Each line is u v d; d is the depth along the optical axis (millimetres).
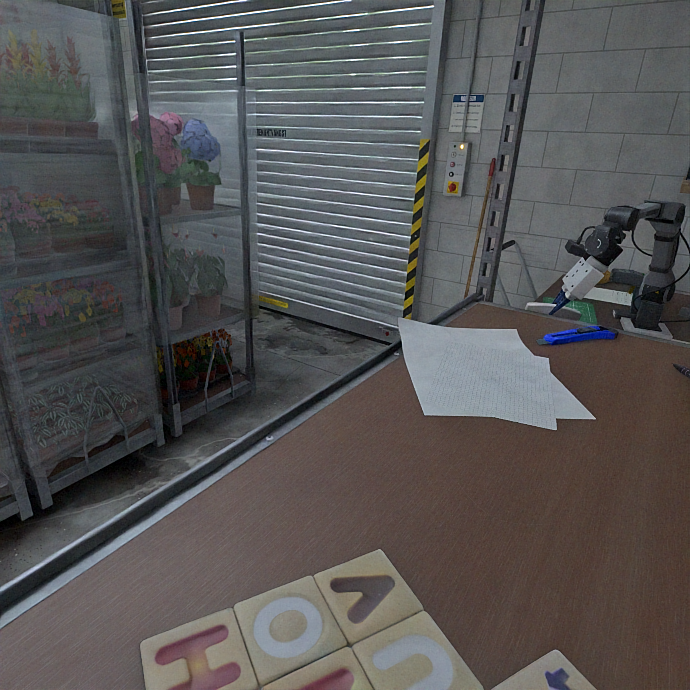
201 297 2467
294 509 395
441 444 491
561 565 354
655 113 2522
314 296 4117
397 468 452
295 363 3454
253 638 282
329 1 3268
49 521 1957
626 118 2597
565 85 2707
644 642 301
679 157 2521
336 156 3590
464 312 893
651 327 1557
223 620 291
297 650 279
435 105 3059
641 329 1556
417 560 352
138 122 1934
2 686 260
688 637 305
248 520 381
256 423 2702
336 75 3406
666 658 292
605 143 2683
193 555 347
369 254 3695
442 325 820
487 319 862
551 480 445
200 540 360
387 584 323
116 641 286
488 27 2835
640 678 280
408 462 461
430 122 3090
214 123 4163
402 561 351
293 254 4099
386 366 659
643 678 280
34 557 1789
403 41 3084
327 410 543
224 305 2705
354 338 3950
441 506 406
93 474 2237
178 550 351
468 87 2965
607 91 2608
